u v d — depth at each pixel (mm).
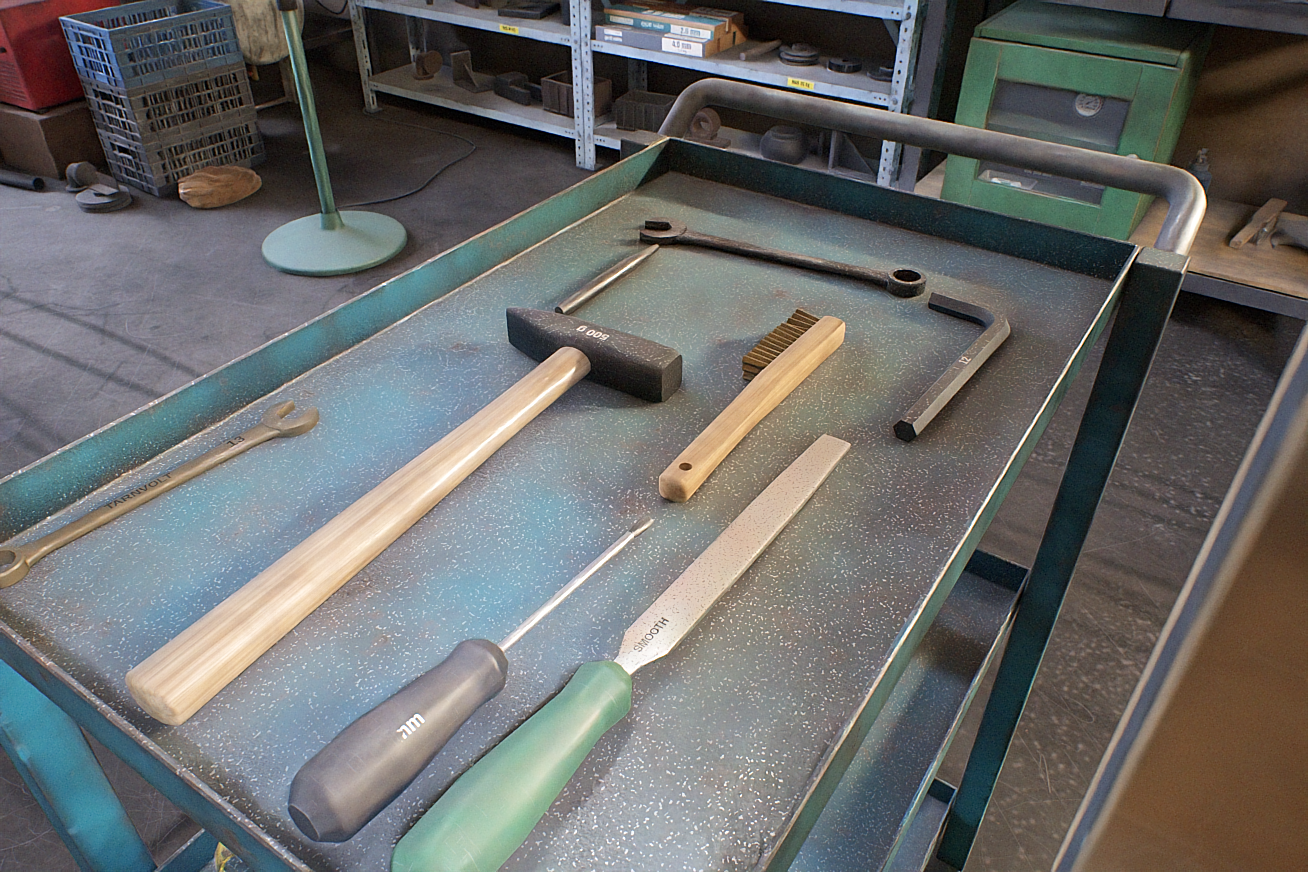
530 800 314
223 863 557
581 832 330
